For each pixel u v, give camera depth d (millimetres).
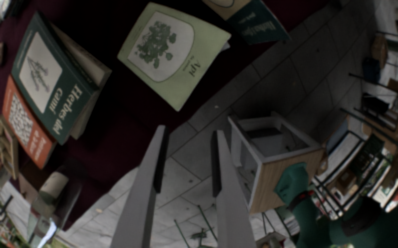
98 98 205
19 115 161
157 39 153
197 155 1173
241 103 1025
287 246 3114
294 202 508
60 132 180
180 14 140
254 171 1323
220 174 60
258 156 600
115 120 224
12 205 1669
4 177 199
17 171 239
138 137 241
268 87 991
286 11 172
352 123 1271
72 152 241
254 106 1044
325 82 1008
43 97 152
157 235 1732
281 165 562
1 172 184
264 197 646
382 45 643
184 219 1566
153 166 57
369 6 573
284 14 174
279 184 604
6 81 140
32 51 116
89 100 172
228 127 1094
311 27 802
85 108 183
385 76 1024
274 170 569
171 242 1867
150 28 156
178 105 149
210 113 1034
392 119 753
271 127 958
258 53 203
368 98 998
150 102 219
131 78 200
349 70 968
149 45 157
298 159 564
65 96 159
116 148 246
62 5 125
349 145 1442
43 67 133
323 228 346
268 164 548
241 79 952
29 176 194
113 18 158
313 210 426
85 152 243
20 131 175
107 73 181
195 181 1294
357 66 950
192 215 1538
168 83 152
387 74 1010
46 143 196
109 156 252
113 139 238
